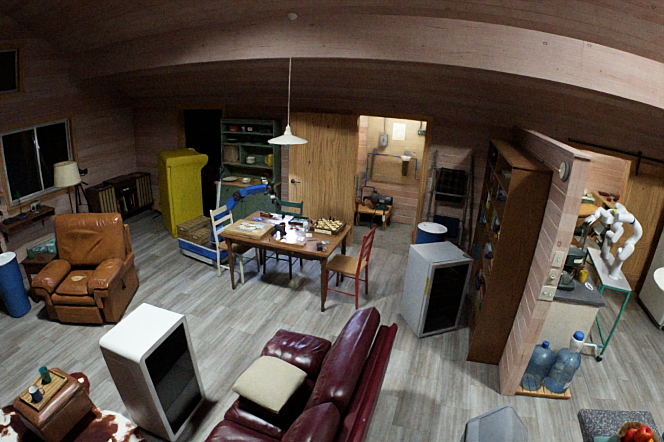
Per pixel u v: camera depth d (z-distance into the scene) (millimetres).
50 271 2903
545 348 2603
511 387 2685
